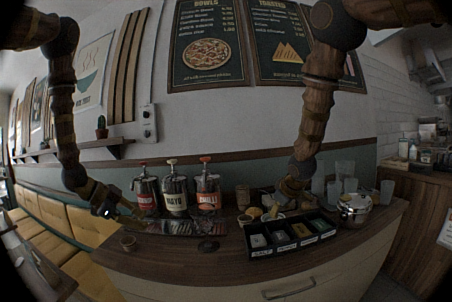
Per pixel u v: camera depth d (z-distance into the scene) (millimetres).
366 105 807
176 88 707
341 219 379
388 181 694
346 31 118
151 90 717
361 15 84
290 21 742
